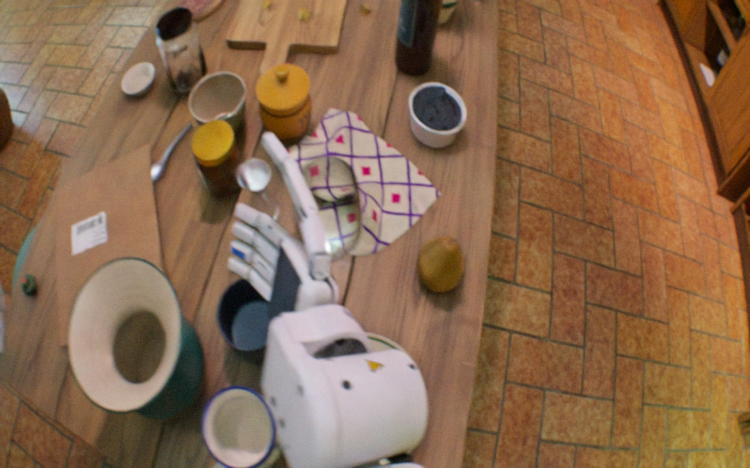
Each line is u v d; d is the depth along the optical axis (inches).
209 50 32.07
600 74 78.12
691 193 66.58
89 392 14.66
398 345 21.61
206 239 25.04
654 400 49.64
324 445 10.19
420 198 26.84
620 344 53.57
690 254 60.57
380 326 23.34
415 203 26.66
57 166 62.54
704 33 77.60
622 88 77.09
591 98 74.47
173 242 24.83
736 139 59.86
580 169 66.67
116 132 28.34
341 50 32.31
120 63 73.26
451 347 22.96
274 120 26.12
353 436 10.78
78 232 24.44
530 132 69.18
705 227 63.35
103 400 14.73
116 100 29.72
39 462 41.70
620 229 61.95
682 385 50.37
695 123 75.77
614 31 86.34
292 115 25.99
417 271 24.81
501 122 69.64
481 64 32.56
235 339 22.28
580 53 80.38
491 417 49.43
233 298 21.91
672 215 63.91
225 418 19.86
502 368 52.19
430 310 23.83
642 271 58.88
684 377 50.92
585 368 52.12
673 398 49.56
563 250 59.83
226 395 18.03
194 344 19.46
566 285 57.41
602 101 74.50
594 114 72.64
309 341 12.83
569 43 81.46
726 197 66.41
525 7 85.54
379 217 25.70
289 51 31.54
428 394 21.82
